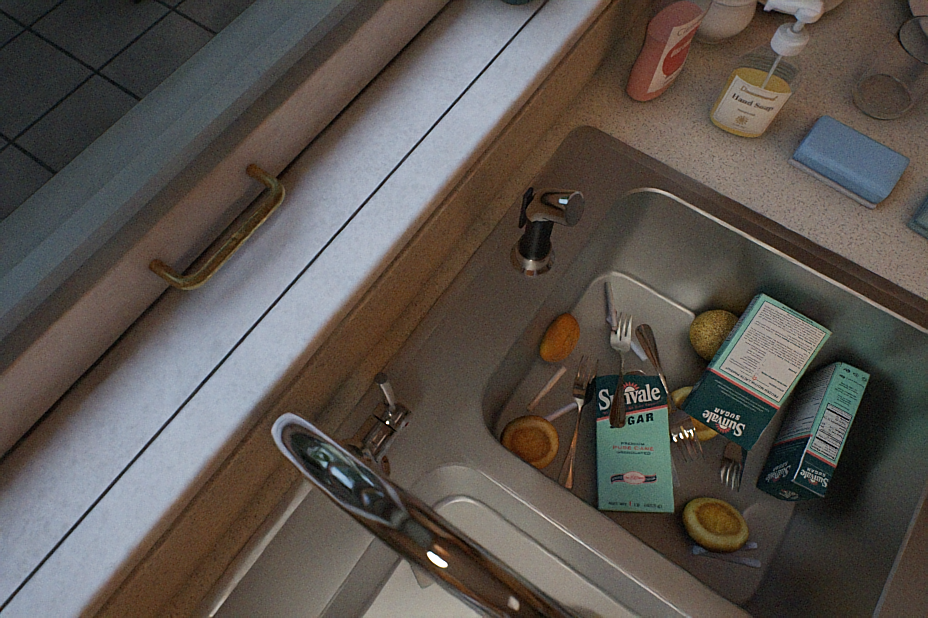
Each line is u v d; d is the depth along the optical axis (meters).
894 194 0.666
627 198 0.676
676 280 0.781
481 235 0.648
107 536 0.357
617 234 0.749
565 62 0.612
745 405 0.677
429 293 0.622
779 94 0.624
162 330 0.408
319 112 0.453
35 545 0.355
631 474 0.687
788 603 0.619
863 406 0.715
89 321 0.372
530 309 0.612
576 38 0.524
